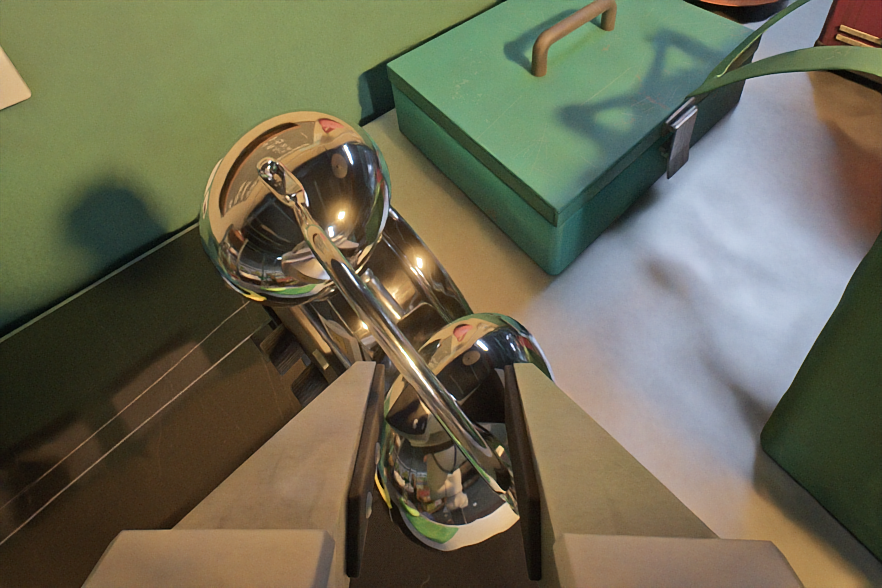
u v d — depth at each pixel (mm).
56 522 311
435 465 107
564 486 80
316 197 119
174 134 462
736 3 671
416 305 133
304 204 112
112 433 344
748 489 299
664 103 435
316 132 130
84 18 380
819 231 423
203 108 470
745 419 325
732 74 308
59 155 407
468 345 118
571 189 371
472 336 120
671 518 74
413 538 110
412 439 108
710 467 308
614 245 426
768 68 279
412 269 138
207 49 450
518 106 446
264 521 73
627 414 331
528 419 95
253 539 67
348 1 526
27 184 401
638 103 437
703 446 316
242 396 355
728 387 339
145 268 440
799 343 357
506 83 471
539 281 406
